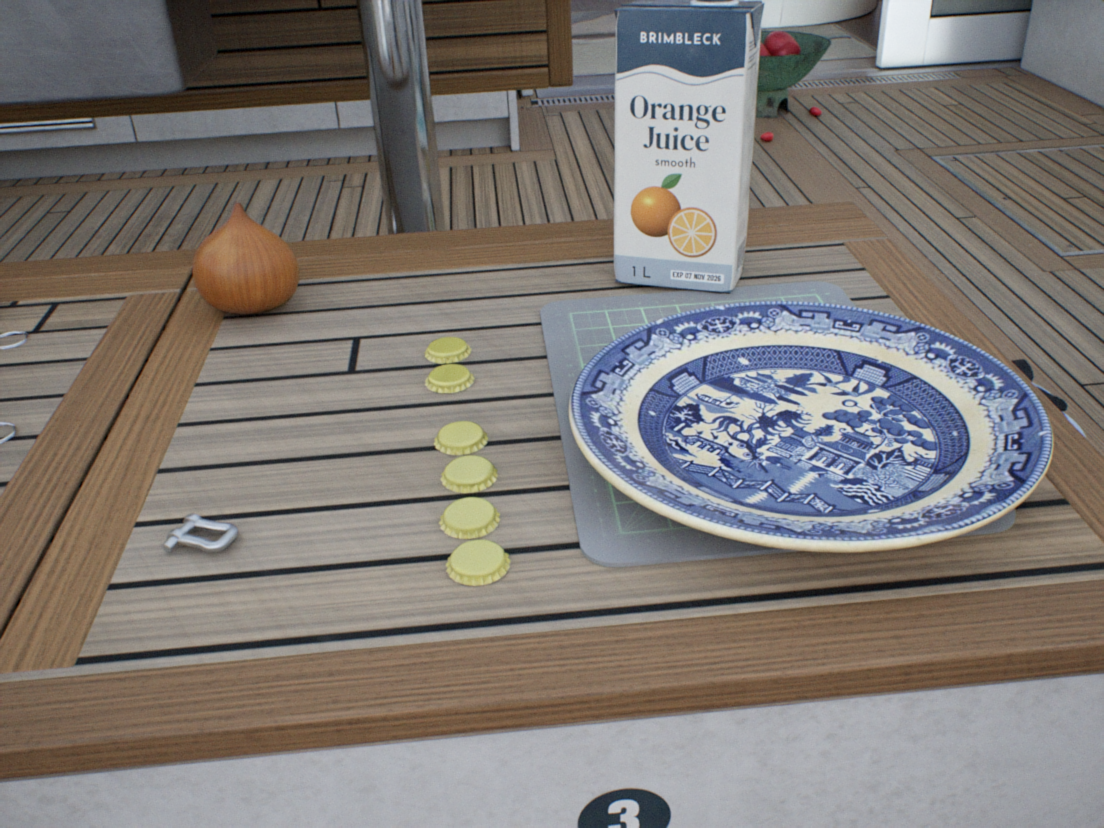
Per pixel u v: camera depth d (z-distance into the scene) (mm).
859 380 619
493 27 1591
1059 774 515
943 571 483
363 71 1607
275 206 2263
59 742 416
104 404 650
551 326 713
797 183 2247
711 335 648
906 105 2731
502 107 2482
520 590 484
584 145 2549
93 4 1072
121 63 1104
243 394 655
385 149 1260
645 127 707
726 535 467
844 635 449
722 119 688
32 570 514
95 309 776
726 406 601
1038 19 2896
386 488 560
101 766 424
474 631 462
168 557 516
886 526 473
